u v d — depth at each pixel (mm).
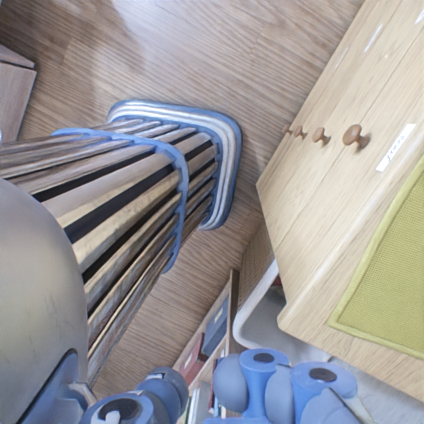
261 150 1191
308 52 1075
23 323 111
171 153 568
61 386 133
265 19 1056
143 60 1129
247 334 893
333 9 1029
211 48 1098
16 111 1150
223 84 1131
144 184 452
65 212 237
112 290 318
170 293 1418
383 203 296
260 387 108
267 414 104
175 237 600
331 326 340
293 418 97
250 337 887
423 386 357
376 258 312
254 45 1083
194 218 771
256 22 1061
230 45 1090
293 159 767
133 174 387
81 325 161
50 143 420
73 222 253
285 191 683
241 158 1207
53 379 127
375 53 569
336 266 320
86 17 1100
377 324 335
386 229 302
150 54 1121
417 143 278
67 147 424
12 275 111
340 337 345
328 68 940
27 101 1180
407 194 290
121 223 316
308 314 340
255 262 1036
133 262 382
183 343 1498
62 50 1141
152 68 1135
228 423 52
